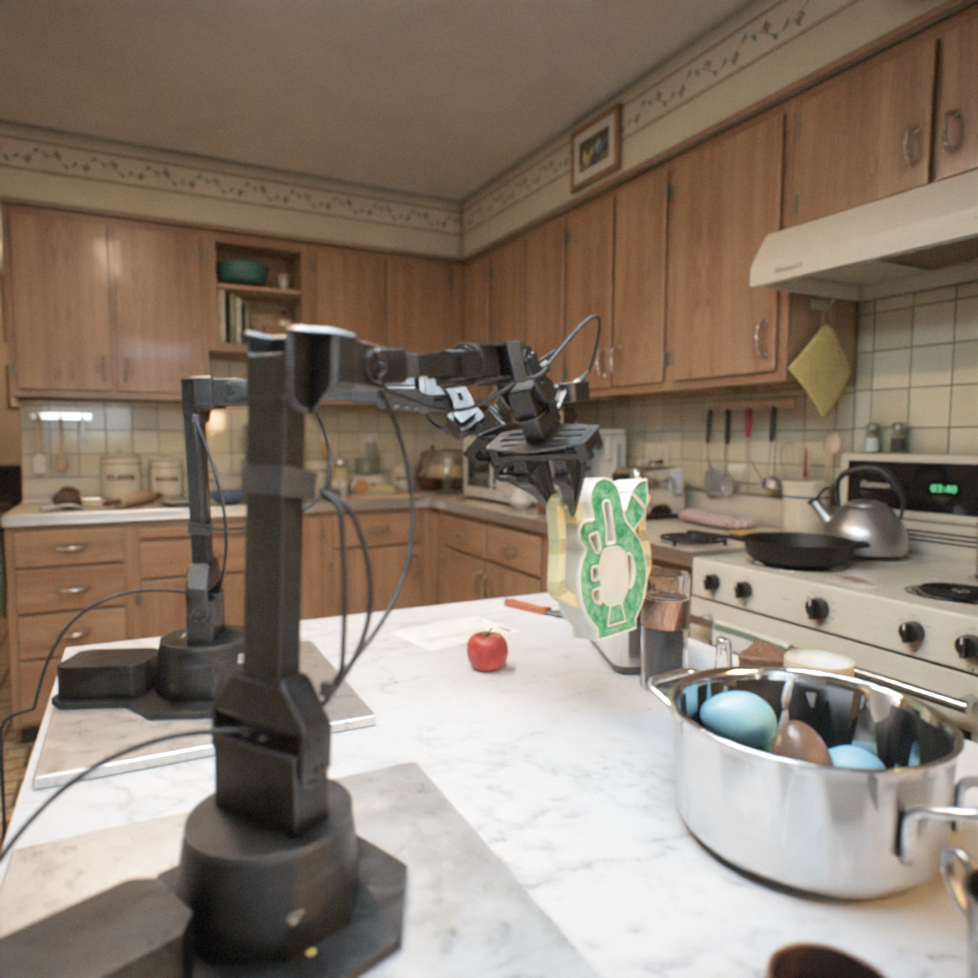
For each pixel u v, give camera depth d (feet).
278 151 9.970
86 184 9.553
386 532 10.856
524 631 4.527
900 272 6.196
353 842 1.780
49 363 9.514
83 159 9.518
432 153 10.012
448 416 3.312
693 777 2.130
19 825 2.273
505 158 10.181
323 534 10.453
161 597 9.449
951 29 5.029
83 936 1.457
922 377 6.274
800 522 6.850
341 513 1.677
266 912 1.571
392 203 11.525
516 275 10.555
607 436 9.396
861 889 1.865
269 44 7.257
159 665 3.180
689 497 8.843
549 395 2.765
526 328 10.341
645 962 1.687
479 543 9.764
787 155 6.319
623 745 2.864
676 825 2.278
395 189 11.475
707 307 7.152
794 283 6.300
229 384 3.089
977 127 4.888
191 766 2.673
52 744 2.757
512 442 2.920
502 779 2.577
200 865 1.594
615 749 2.827
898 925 1.822
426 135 9.416
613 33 7.034
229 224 10.409
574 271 9.213
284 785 1.655
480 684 3.559
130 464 10.387
